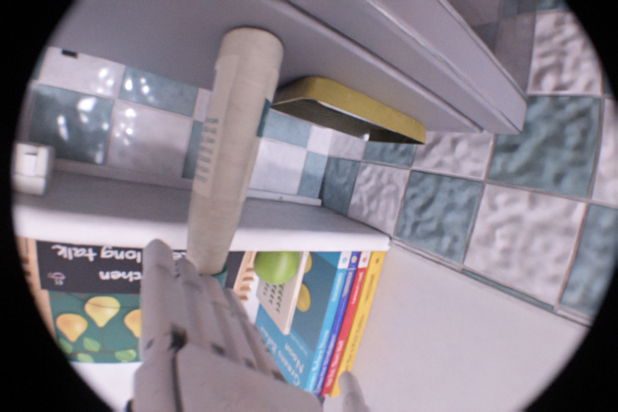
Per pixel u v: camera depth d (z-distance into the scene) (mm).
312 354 358
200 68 256
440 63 143
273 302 444
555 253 224
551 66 244
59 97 283
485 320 269
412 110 239
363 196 438
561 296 214
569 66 229
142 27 172
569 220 219
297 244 293
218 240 165
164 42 197
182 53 218
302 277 405
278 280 318
